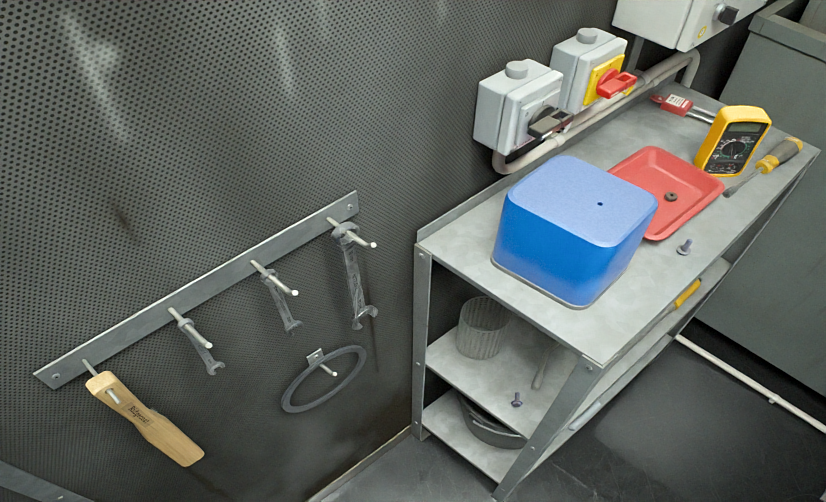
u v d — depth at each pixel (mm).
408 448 1558
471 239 843
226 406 796
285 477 1160
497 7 614
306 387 930
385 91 587
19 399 514
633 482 1486
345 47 511
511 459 1386
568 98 784
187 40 403
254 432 914
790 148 941
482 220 867
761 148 986
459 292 1101
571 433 1429
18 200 393
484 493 1474
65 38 342
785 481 1468
